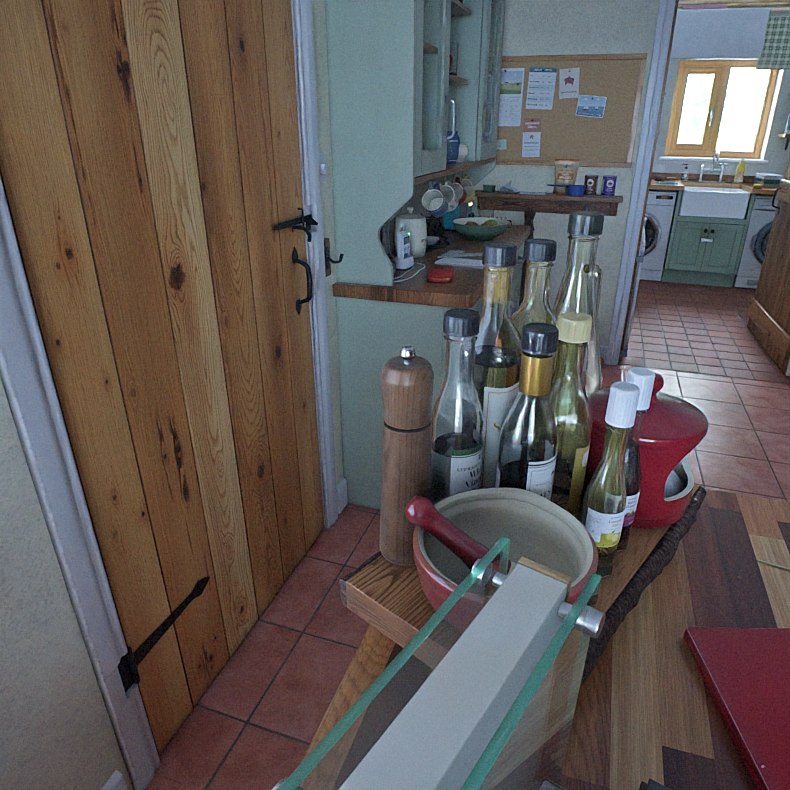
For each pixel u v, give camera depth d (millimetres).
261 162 1466
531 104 3265
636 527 636
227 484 1522
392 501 557
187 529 1382
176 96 1149
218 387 1425
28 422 913
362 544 2121
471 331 522
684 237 5423
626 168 3254
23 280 877
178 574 1371
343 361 2091
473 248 2530
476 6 2412
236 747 1418
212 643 1553
